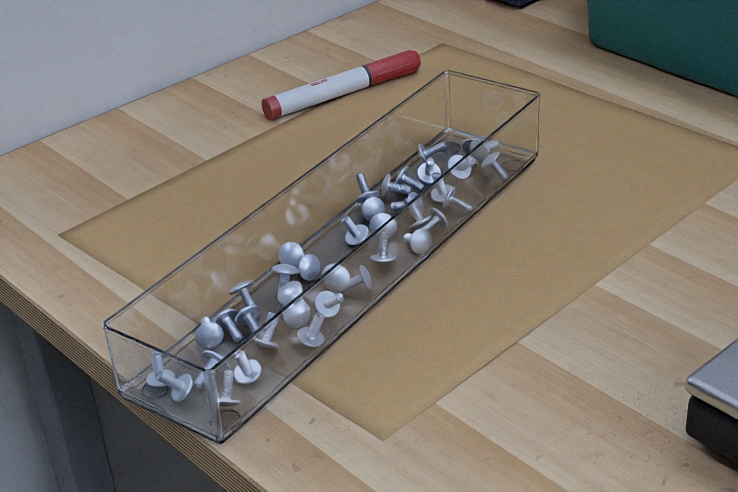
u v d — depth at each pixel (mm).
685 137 891
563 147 886
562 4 1097
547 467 624
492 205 827
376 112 947
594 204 823
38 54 914
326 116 946
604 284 749
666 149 878
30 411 1039
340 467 631
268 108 939
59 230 831
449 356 699
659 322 716
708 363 613
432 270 770
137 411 706
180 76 1011
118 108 975
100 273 787
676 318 718
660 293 739
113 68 964
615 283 750
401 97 965
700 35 930
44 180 888
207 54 1021
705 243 780
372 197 807
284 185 864
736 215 804
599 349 699
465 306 738
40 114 935
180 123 949
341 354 706
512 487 613
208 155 905
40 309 759
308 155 897
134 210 847
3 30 888
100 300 762
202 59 1019
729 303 727
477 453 635
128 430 1125
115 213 845
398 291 753
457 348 705
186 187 869
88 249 810
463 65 1005
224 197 855
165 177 882
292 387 685
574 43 1030
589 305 733
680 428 642
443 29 1066
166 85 1005
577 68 991
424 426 653
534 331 715
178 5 982
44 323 763
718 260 764
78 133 944
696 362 685
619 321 719
